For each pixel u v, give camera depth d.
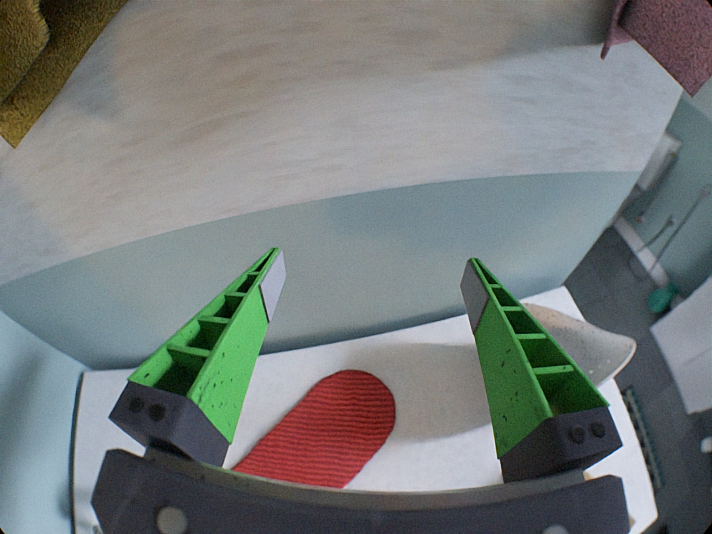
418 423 0.245
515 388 0.070
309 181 0.158
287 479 0.214
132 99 0.095
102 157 0.110
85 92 0.082
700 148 0.720
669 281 0.988
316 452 0.229
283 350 0.335
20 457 0.132
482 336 0.100
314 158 0.146
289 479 0.214
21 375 0.178
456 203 0.193
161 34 0.078
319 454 0.228
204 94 0.105
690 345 0.731
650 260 1.223
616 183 0.204
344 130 0.137
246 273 0.106
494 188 0.187
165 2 0.068
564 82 0.123
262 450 0.230
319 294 0.251
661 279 1.146
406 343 0.297
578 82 0.123
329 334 0.321
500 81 0.123
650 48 0.065
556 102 0.135
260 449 0.230
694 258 0.895
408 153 0.154
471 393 0.258
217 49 0.091
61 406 0.228
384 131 0.141
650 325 1.042
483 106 0.135
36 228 0.123
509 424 0.069
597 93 0.129
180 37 0.082
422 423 0.245
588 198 0.215
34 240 0.129
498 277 0.296
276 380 0.277
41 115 0.078
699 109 0.643
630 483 0.163
